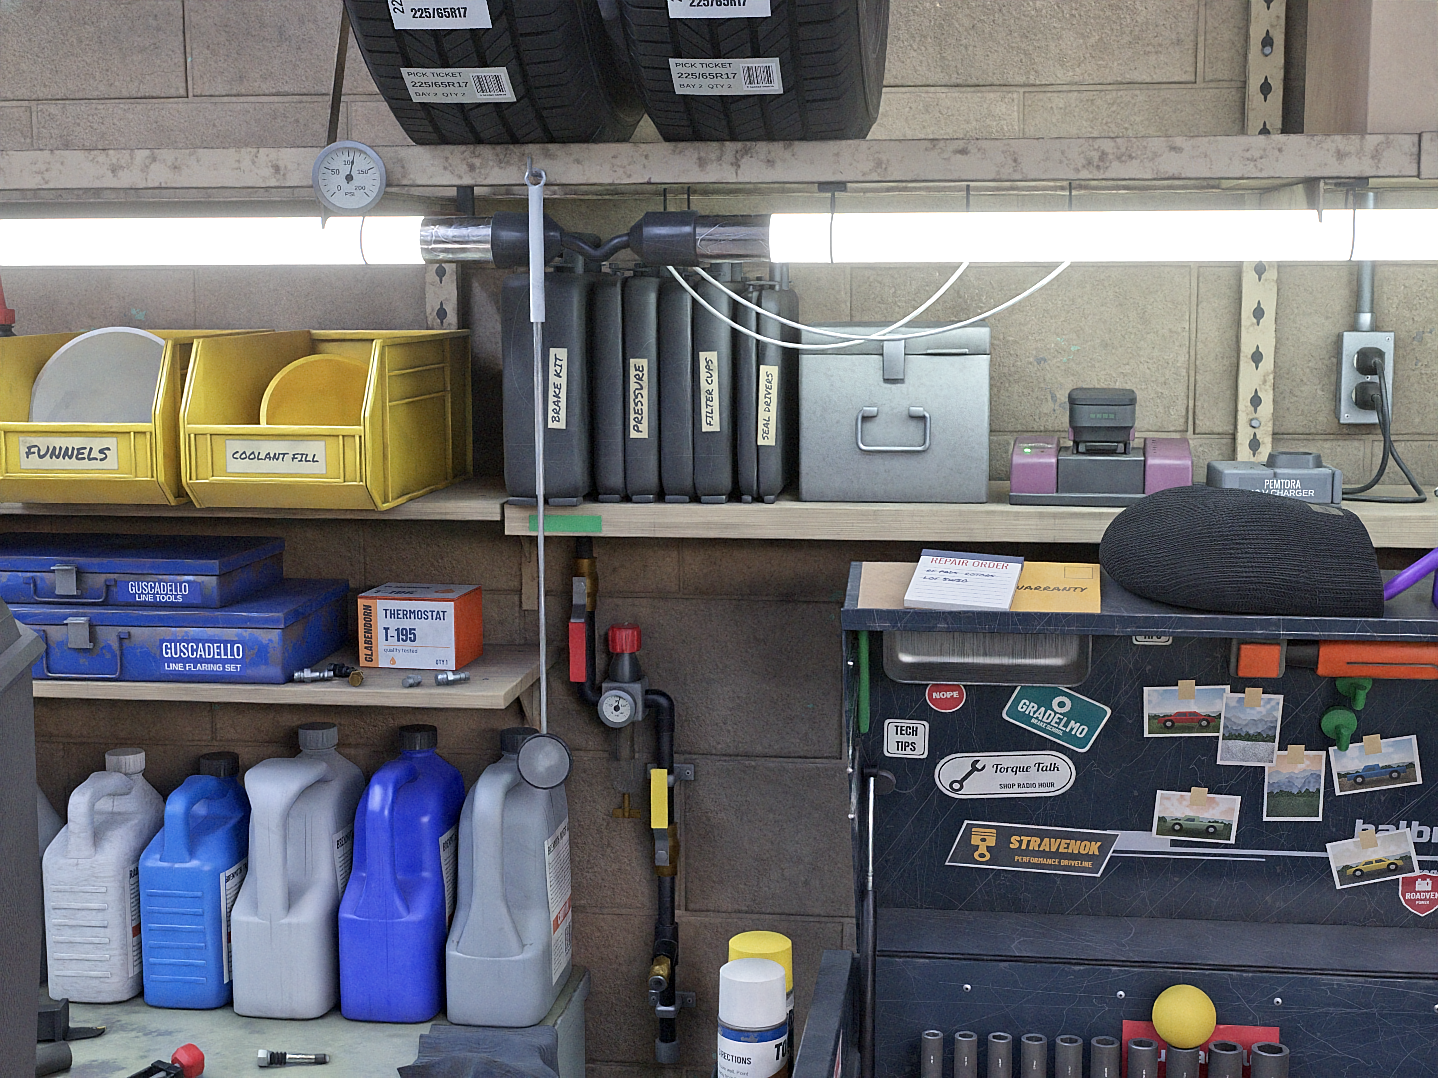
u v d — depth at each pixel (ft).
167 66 8.178
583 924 8.430
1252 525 5.991
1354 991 6.635
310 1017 7.772
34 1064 1.274
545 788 6.691
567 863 8.153
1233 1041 6.700
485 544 8.267
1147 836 6.808
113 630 7.510
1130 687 6.561
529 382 7.057
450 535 8.282
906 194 7.648
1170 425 7.835
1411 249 6.207
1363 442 7.750
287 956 7.739
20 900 1.215
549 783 6.685
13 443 7.120
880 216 6.434
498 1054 7.400
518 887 7.792
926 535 7.030
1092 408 7.040
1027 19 7.703
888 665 6.510
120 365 7.736
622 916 8.406
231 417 7.340
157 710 8.558
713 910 8.346
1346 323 7.696
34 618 7.532
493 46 6.015
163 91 8.194
